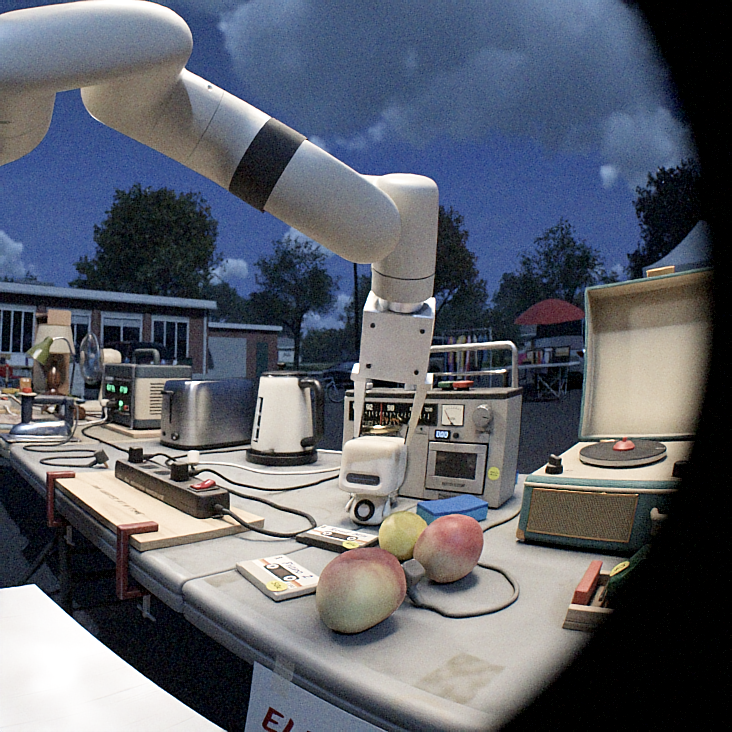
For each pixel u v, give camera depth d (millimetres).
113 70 356
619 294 576
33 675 381
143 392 1618
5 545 2234
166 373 1662
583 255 22484
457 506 572
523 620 270
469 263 32127
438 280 32023
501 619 286
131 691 367
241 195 452
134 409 1621
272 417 1136
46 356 2595
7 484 3477
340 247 434
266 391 1166
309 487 883
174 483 752
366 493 613
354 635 329
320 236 431
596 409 575
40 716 312
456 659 250
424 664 257
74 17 347
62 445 1340
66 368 3133
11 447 1323
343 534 575
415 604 357
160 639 1410
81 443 1410
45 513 2853
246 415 1414
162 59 367
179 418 1343
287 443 1107
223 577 489
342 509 720
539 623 254
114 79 362
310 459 1104
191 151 453
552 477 422
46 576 1909
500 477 590
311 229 429
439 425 708
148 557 558
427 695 216
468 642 269
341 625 324
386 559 347
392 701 225
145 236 34781
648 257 20436
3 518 2667
